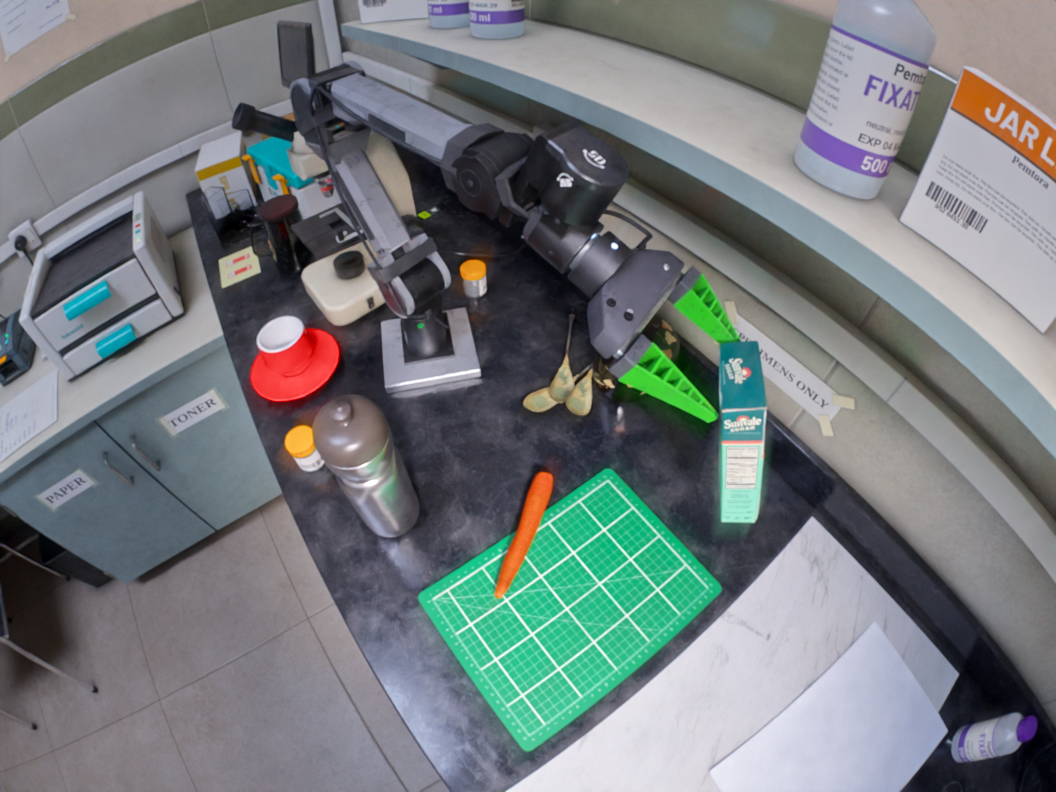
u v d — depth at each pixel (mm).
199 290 1074
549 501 617
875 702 423
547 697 465
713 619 514
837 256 254
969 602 417
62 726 933
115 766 904
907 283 221
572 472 642
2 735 810
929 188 228
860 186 281
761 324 567
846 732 407
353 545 577
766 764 400
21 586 1217
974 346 197
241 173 1029
